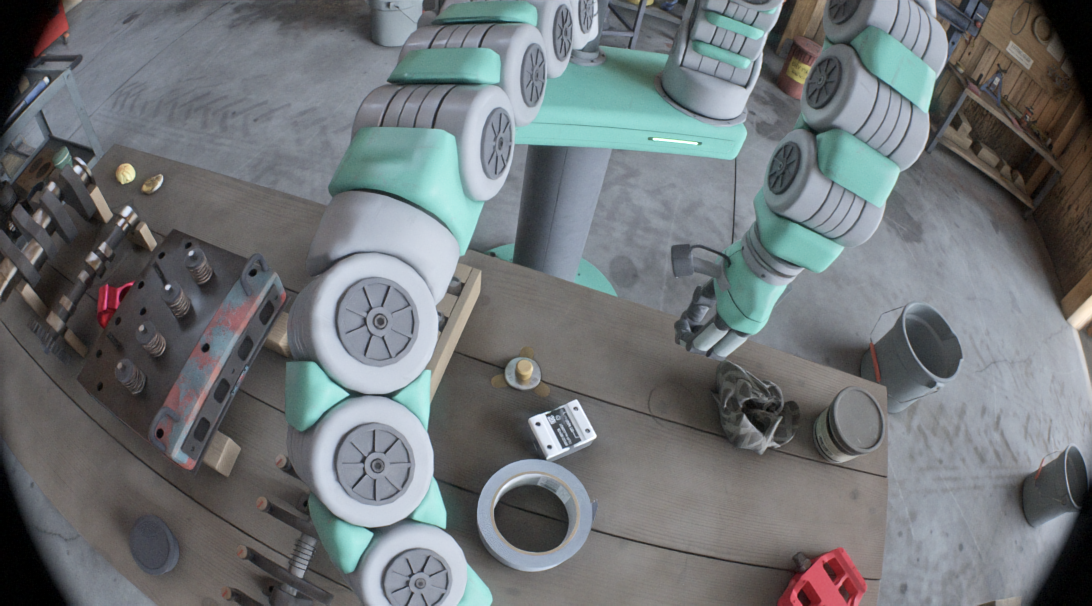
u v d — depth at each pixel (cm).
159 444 37.8
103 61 229.7
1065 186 235.9
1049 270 241.7
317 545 45.1
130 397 40.6
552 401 58.6
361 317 26.0
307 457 23.9
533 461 49.8
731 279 43.7
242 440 49.7
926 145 284.6
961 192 260.2
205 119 196.3
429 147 29.3
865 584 45.7
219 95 207.6
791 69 259.3
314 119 201.2
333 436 24.4
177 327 46.3
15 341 46.9
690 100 82.9
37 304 48.8
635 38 243.3
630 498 53.2
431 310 28.8
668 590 47.5
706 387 62.2
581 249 124.0
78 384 47.3
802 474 56.6
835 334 172.8
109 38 250.6
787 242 37.0
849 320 177.8
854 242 35.7
